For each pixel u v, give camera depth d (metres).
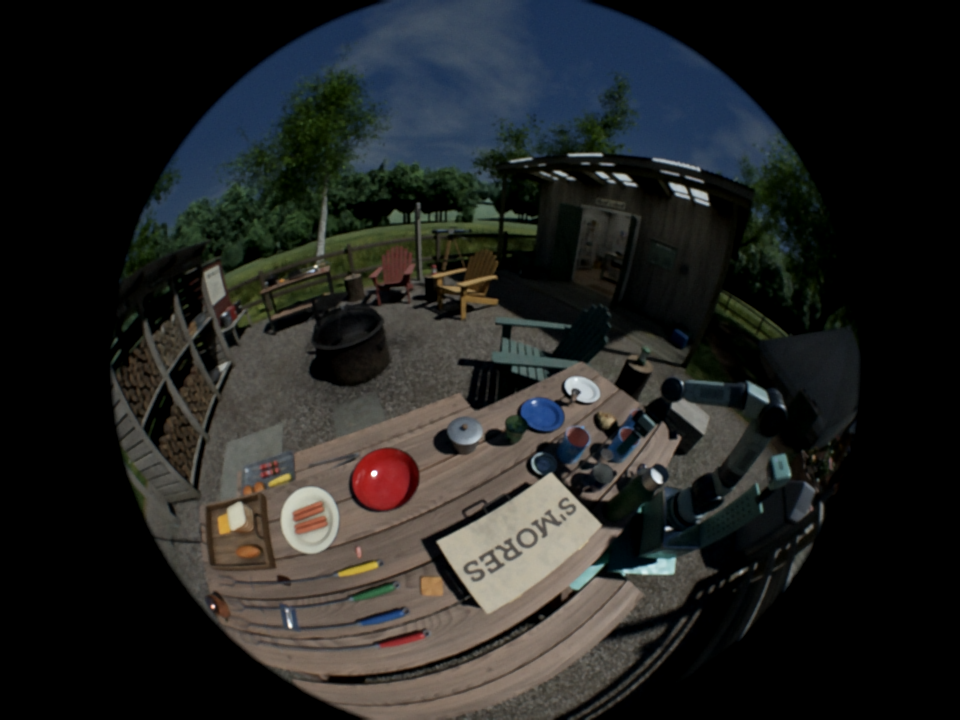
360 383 2.127
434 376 2.313
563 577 0.449
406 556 0.490
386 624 0.292
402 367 2.399
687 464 1.435
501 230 5.378
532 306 3.975
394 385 2.164
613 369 2.575
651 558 0.547
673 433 0.462
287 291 3.889
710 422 1.810
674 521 0.491
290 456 0.948
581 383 1.173
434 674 0.236
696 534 0.419
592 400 1.051
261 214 20.603
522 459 0.809
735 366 2.915
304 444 1.471
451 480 0.724
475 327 3.203
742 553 0.491
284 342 2.699
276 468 0.834
